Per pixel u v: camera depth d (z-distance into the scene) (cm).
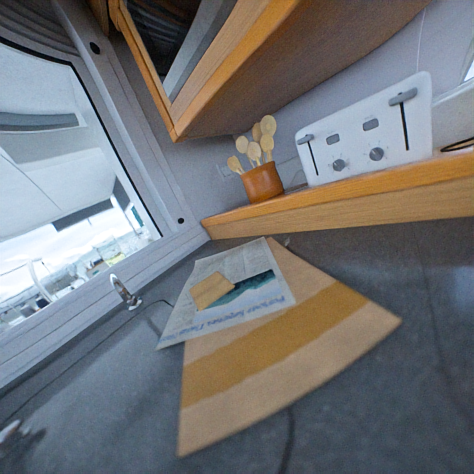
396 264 17.5
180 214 58.0
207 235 67.3
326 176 37.4
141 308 35.5
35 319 30.8
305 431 8.8
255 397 11.7
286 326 16.7
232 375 14.2
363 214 27.5
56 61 37.5
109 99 42.7
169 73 34.4
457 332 9.4
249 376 13.5
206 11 22.8
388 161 28.0
